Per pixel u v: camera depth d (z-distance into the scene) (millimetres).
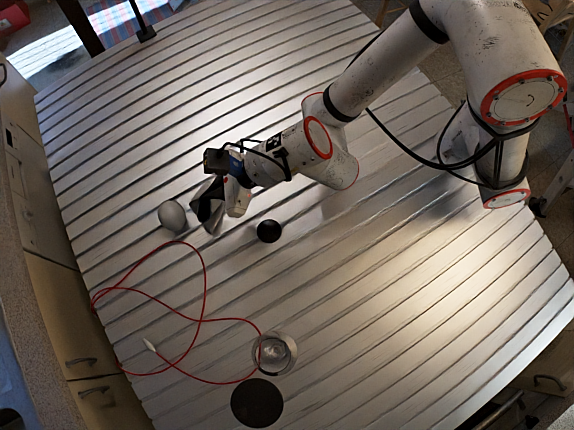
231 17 1090
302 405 738
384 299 809
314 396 744
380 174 905
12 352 708
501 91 341
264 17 1083
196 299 825
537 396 846
